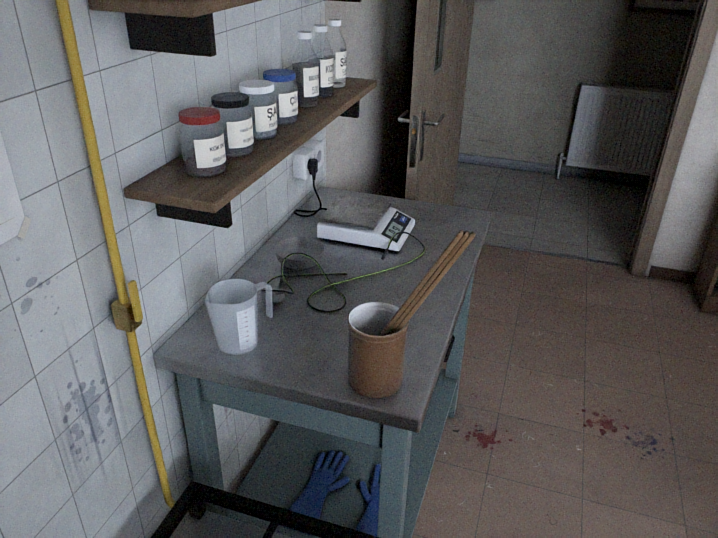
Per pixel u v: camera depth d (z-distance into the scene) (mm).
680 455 2321
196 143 1199
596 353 2852
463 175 4753
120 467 1344
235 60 1505
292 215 2029
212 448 1569
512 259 3612
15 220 952
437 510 2086
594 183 4664
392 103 2998
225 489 1902
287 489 1904
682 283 3414
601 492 2165
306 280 1671
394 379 1260
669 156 3127
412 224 1930
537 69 4494
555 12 4281
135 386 1345
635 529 2037
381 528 1468
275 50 1701
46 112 977
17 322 997
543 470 2245
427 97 2394
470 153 4954
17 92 919
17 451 1046
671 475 2237
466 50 3099
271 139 1451
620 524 2053
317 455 2025
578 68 4405
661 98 4206
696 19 2862
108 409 1267
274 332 1464
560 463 2276
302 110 1665
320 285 1651
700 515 2090
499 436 2387
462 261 1780
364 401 1264
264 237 1849
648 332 3004
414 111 2337
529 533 2016
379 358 1217
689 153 3101
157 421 1456
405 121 2416
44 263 1030
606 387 2648
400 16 2859
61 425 1140
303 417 1386
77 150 1056
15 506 1064
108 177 1143
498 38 4477
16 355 1007
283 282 1660
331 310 1539
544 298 3252
